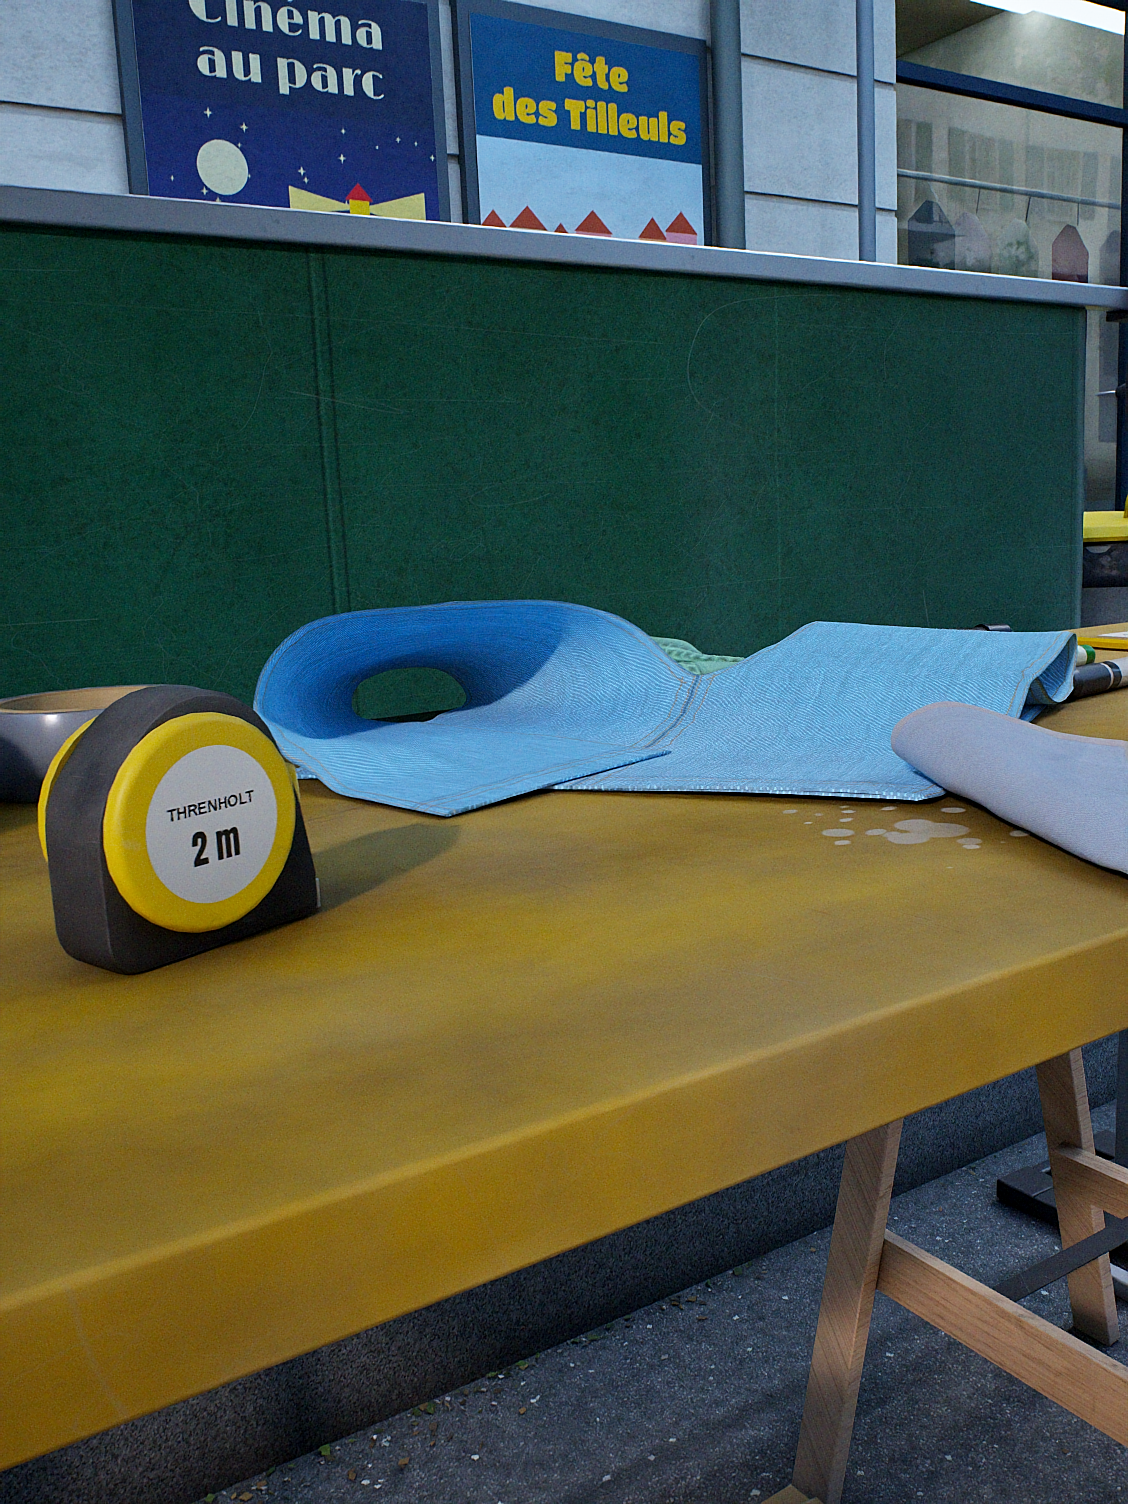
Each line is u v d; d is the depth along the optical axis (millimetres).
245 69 3487
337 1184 211
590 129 4078
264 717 561
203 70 3429
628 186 4179
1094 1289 1298
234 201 3515
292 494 896
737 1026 269
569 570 1027
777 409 1121
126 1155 224
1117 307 1336
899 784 479
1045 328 1290
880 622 1217
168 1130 233
